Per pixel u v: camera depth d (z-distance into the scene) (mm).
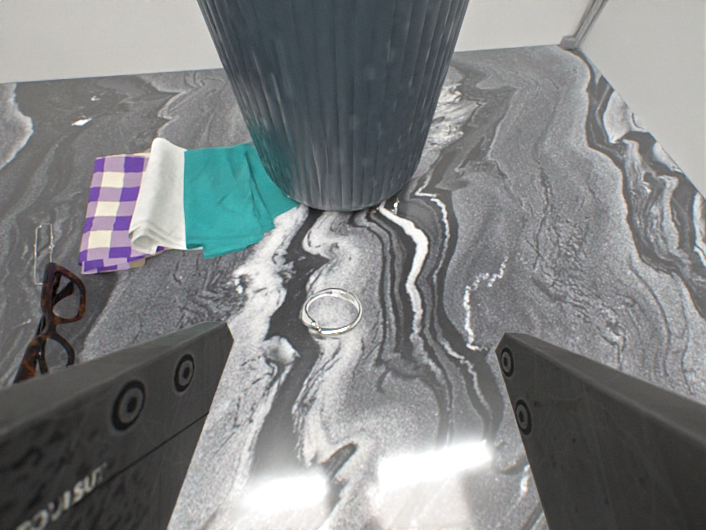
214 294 402
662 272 431
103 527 53
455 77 623
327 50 237
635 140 551
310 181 375
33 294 397
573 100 598
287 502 305
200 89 590
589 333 389
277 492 309
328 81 259
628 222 468
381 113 297
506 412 346
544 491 74
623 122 572
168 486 71
